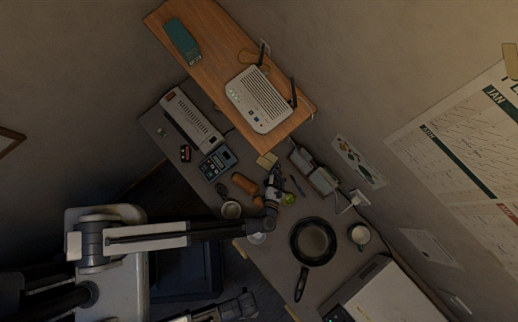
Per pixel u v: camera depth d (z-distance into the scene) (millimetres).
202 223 1145
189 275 1919
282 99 965
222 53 1033
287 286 1396
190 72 1026
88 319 1098
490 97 437
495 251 712
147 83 1419
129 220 1151
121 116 1481
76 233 963
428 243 1017
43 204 1619
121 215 1155
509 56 375
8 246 1711
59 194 1650
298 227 1420
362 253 1407
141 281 1121
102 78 1199
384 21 502
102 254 980
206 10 1062
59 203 1725
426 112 572
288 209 1453
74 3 890
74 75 1094
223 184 1484
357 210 1440
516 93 401
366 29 550
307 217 1443
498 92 421
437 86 506
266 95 969
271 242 1431
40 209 1637
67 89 1122
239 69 1021
